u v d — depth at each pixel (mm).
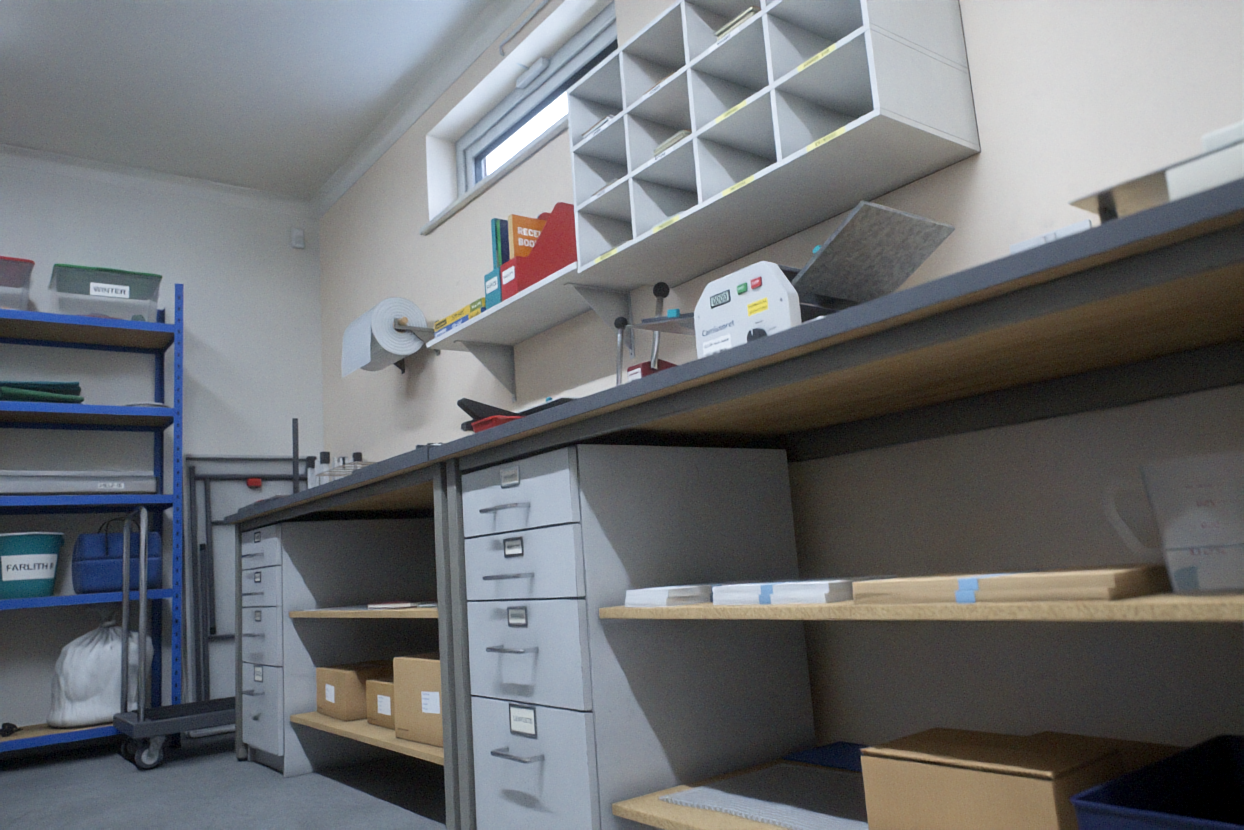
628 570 1649
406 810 2344
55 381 3936
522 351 3056
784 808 1425
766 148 2001
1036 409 1538
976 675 1688
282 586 2960
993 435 1680
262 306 4527
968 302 988
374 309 3460
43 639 3751
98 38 3228
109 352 4082
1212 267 812
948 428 1671
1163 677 1433
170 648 4023
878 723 1857
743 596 1366
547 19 3024
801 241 2077
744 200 1873
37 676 3717
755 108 1818
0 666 3650
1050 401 1520
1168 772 1077
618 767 1564
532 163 3054
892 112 1565
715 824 1367
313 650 2981
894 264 1656
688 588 1497
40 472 3529
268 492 4296
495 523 1817
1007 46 1690
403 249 3887
